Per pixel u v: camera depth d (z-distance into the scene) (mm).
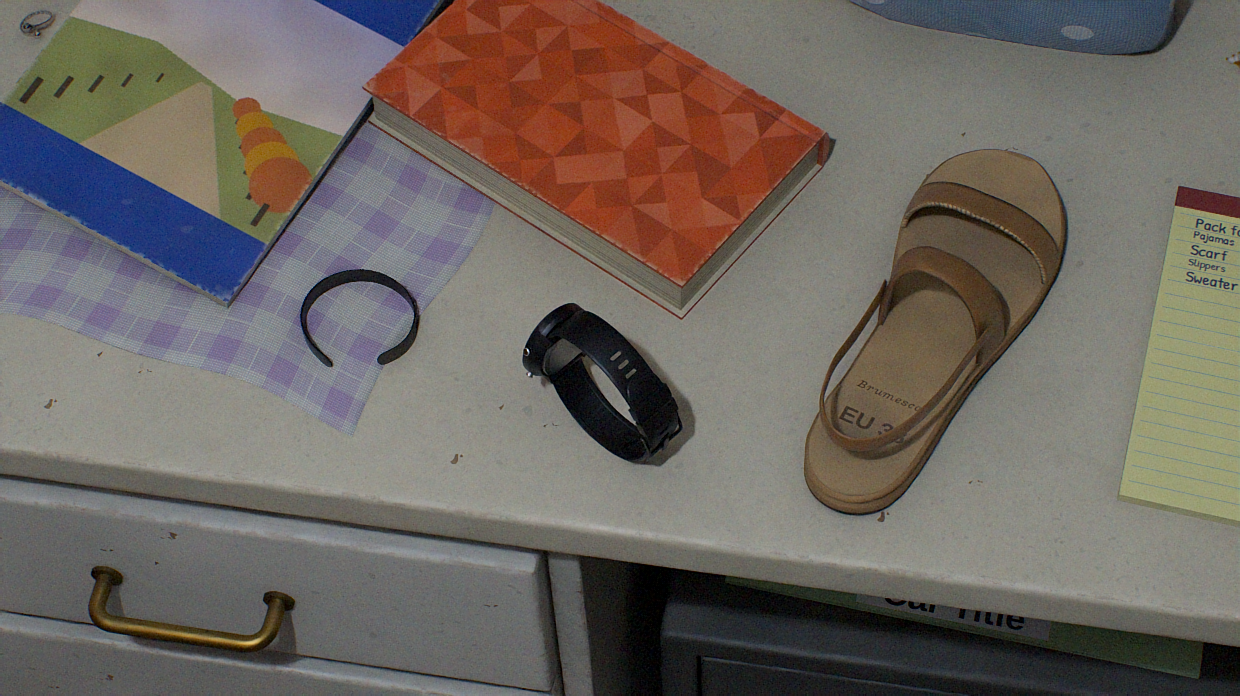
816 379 1173
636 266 1195
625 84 1246
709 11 1320
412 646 1284
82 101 1245
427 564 1199
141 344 1199
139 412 1176
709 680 1458
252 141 1245
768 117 1232
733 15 1317
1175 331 1174
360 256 1227
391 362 1188
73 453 1164
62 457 1164
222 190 1231
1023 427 1152
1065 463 1139
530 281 1215
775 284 1208
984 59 1292
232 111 1252
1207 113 1264
